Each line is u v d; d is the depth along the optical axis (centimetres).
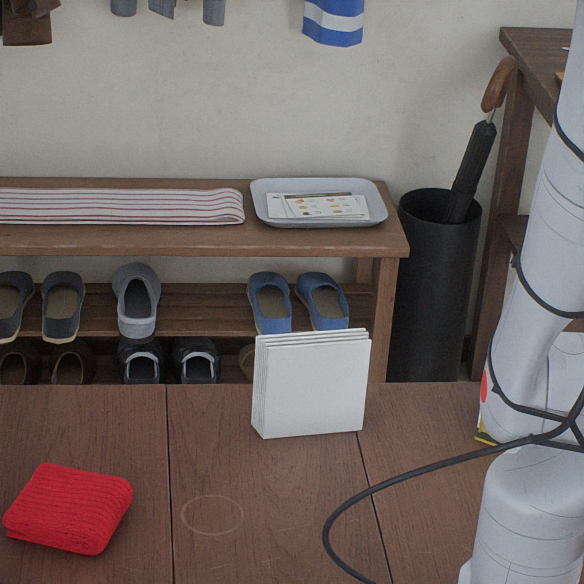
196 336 286.9
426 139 277.6
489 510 108.6
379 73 269.2
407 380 282.9
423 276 270.1
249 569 130.5
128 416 151.5
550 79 241.0
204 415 152.5
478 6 264.2
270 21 261.4
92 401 153.6
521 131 269.6
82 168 272.9
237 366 289.0
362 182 274.5
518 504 105.9
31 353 279.8
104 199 259.1
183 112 269.1
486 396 103.5
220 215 256.7
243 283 283.1
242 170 276.8
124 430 149.1
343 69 268.0
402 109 273.7
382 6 262.2
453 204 261.7
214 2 243.2
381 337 266.0
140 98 266.6
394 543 135.2
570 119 83.4
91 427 149.2
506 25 266.8
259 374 146.8
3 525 133.9
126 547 132.2
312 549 133.6
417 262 269.3
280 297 276.7
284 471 144.4
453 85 272.2
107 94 265.5
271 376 145.1
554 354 101.1
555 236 88.7
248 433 150.0
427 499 141.7
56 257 282.5
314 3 251.7
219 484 141.8
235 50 263.7
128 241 249.5
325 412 149.3
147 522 135.7
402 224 269.3
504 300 299.6
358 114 273.2
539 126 278.8
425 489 143.2
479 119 276.6
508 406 100.2
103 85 264.5
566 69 83.5
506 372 99.2
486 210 287.6
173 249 249.4
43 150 270.1
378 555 133.4
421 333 276.4
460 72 270.9
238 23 261.0
